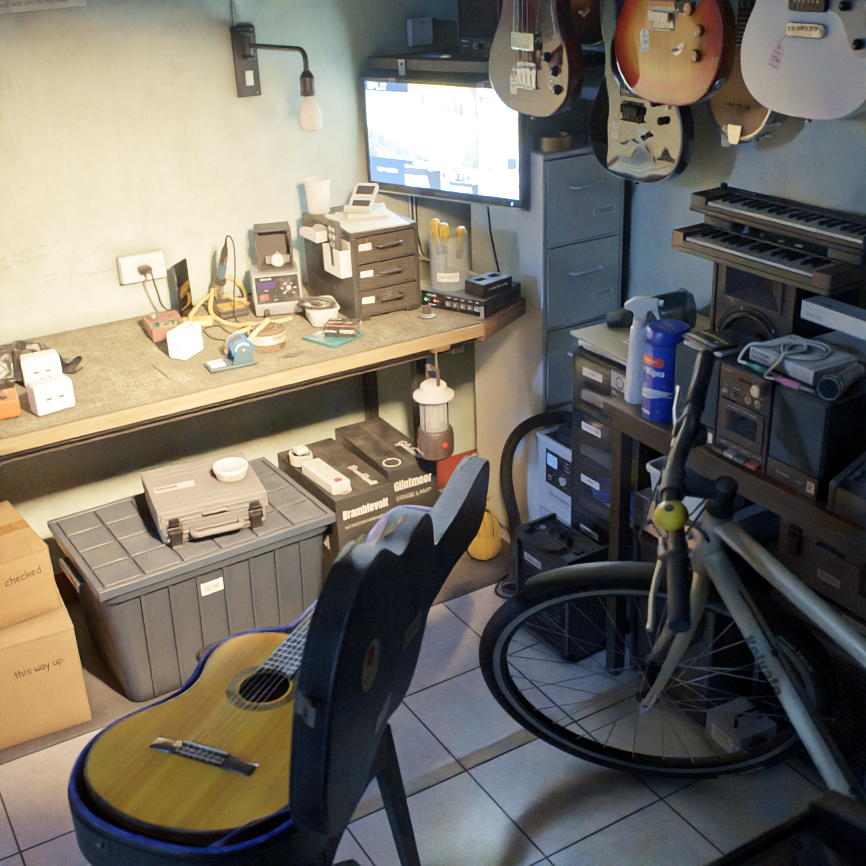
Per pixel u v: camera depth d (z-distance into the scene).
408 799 2.467
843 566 2.289
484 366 3.378
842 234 2.177
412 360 2.855
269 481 3.062
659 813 2.399
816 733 1.855
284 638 2.029
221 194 3.044
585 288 3.086
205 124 2.957
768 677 1.892
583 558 2.767
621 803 2.430
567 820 2.391
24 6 2.642
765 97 2.176
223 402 2.595
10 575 2.608
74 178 2.834
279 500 2.960
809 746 1.863
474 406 3.737
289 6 2.965
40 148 2.768
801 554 2.387
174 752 1.759
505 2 2.668
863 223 2.208
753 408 2.161
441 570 2.020
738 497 2.525
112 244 2.939
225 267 2.973
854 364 2.088
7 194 2.765
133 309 3.027
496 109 2.888
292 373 2.641
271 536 2.798
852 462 2.034
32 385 2.416
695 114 2.788
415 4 3.145
